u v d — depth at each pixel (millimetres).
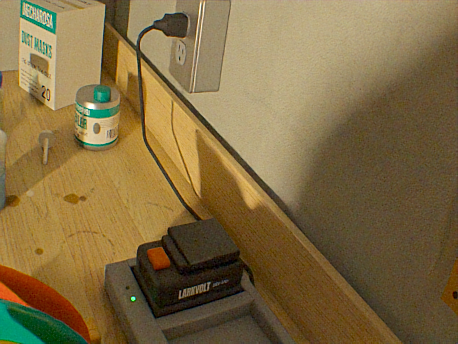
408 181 455
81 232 649
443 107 410
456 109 397
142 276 543
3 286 372
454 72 395
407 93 446
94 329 472
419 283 450
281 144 630
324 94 551
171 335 508
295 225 592
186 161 807
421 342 449
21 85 986
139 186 772
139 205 730
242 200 668
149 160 844
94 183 752
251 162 694
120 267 561
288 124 614
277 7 610
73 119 914
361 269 521
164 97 863
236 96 713
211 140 733
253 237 652
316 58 556
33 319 356
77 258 605
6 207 653
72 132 872
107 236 655
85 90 842
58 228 644
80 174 765
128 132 913
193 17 694
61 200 698
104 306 549
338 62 526
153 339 483
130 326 494
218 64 732
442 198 419
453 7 386
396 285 477
